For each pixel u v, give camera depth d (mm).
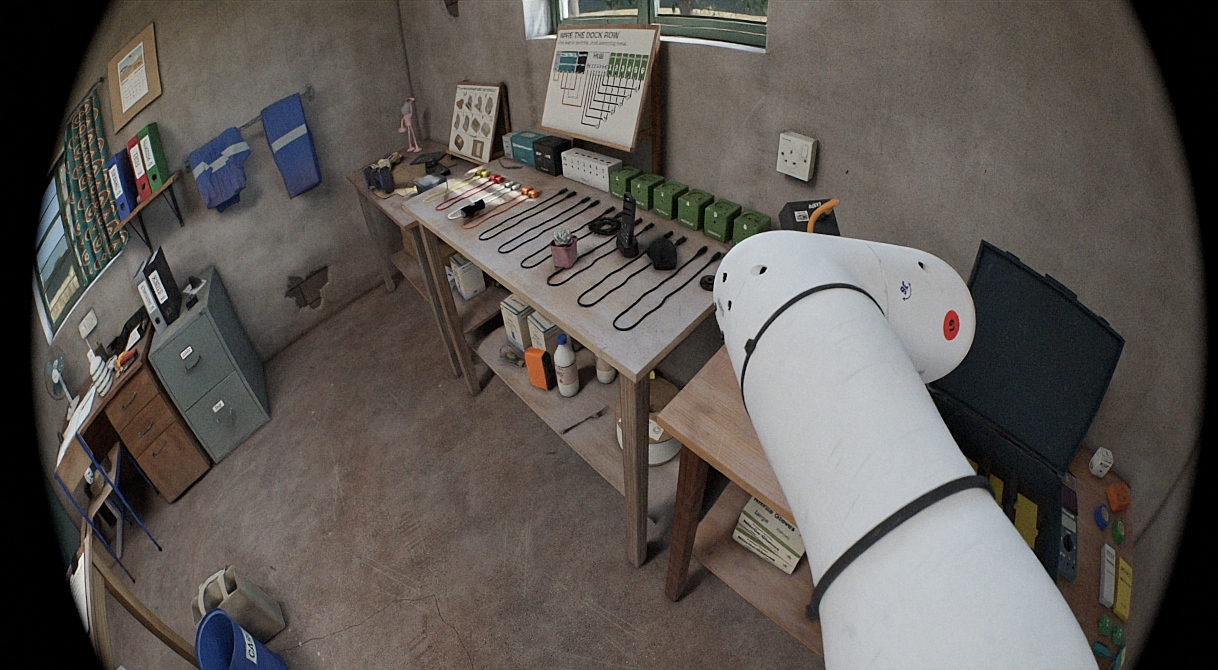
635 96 1059
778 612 1019
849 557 130
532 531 1455
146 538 1126
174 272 1476
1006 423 547
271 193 1875
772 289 241
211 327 1412
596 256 1030
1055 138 442
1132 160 287
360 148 2235
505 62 1550
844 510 145
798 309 216
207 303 1385
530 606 1256
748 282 264
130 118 889
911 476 130
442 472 1638
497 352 1844
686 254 1020
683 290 914
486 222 1209
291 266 2141
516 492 1573
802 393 189
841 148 833
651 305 880
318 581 1244
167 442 1263
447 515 1496
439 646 1138
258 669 793
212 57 1237
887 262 261
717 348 1428
